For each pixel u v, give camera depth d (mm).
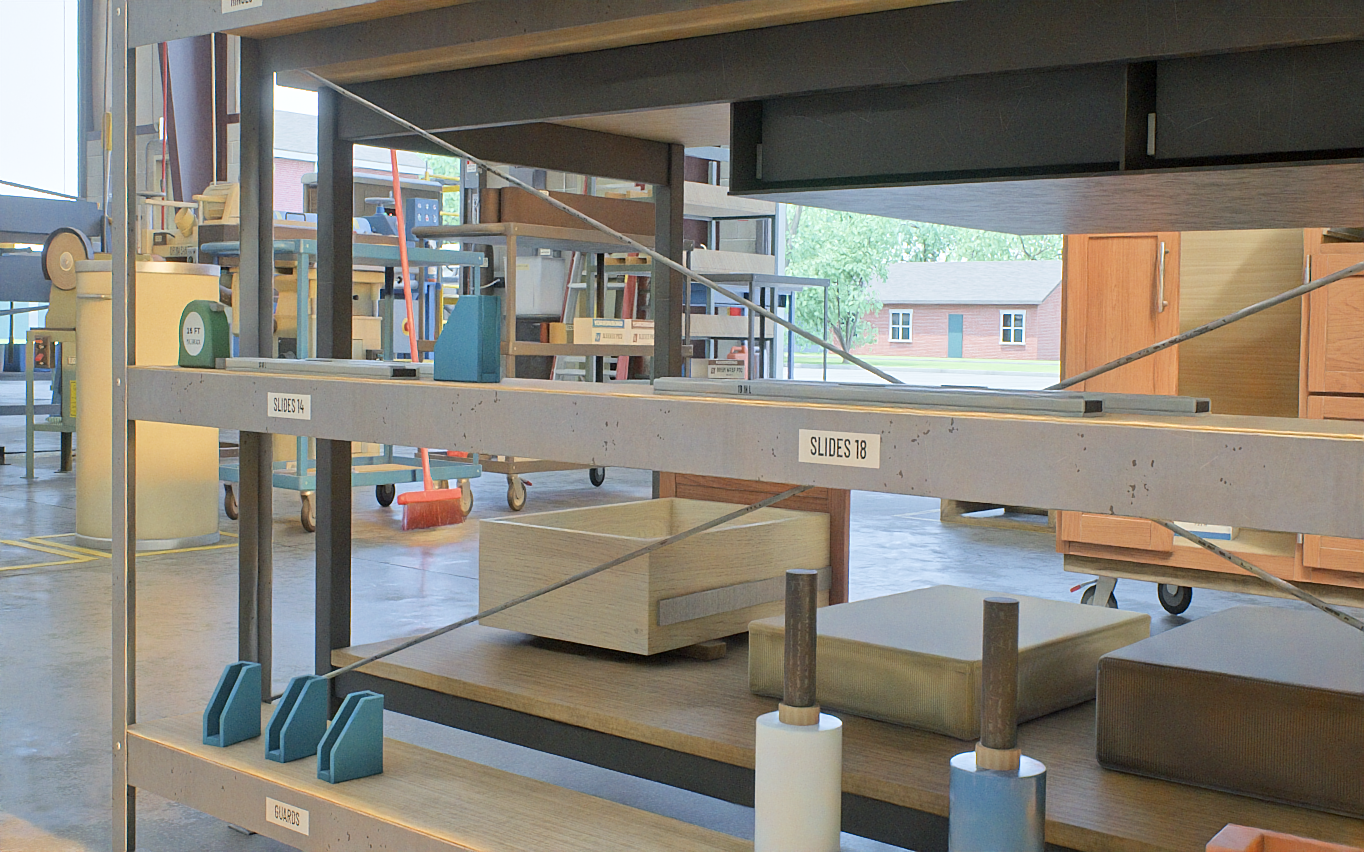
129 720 2168
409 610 4116
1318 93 1472
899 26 1675
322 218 2314
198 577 4574
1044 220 2149
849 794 1736
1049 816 1582
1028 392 1404
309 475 5813
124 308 2107
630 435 1522
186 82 18381
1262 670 1687
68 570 4647
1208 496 1153
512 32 1946
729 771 1846
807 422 1386
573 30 1921
